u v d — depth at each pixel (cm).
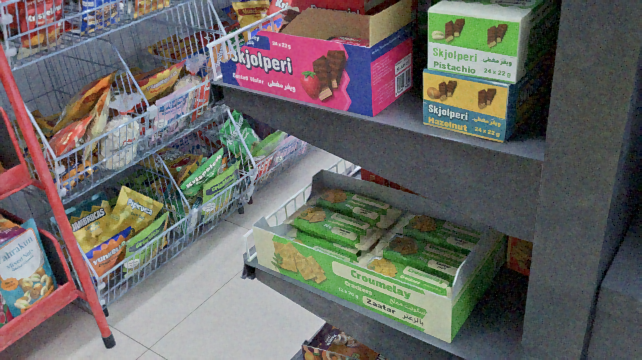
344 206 96.6
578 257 57.5
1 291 161.8
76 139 162.8
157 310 198.6
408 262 85.0
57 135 167.5
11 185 154.6
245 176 223.0
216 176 211.4
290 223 95.7
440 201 66.9
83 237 202.0
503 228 63.7
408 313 79.9
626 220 65.6
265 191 252.9
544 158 54.7
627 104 48.3
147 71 240.7
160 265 209.5
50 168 173.5
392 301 80.6
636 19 45.1
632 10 44.9
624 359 62.2
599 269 57.9
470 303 81.0
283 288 92.9
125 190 203.3
